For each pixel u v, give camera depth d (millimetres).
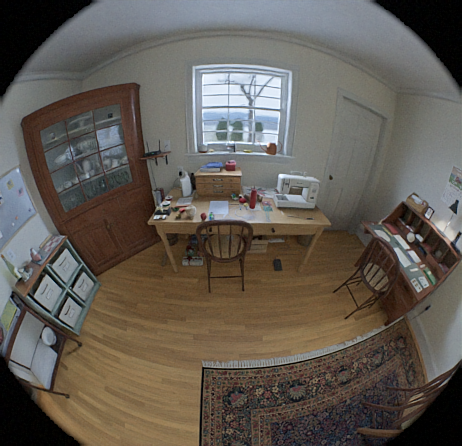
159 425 406
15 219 426
